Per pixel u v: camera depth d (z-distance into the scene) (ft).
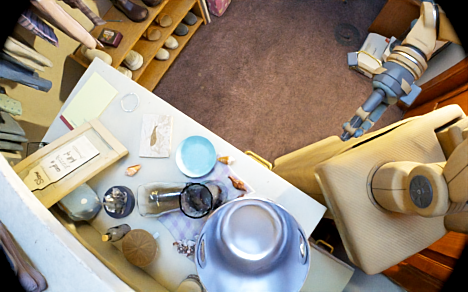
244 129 4.931
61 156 1.842
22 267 0.533
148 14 3.714
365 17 5.001
